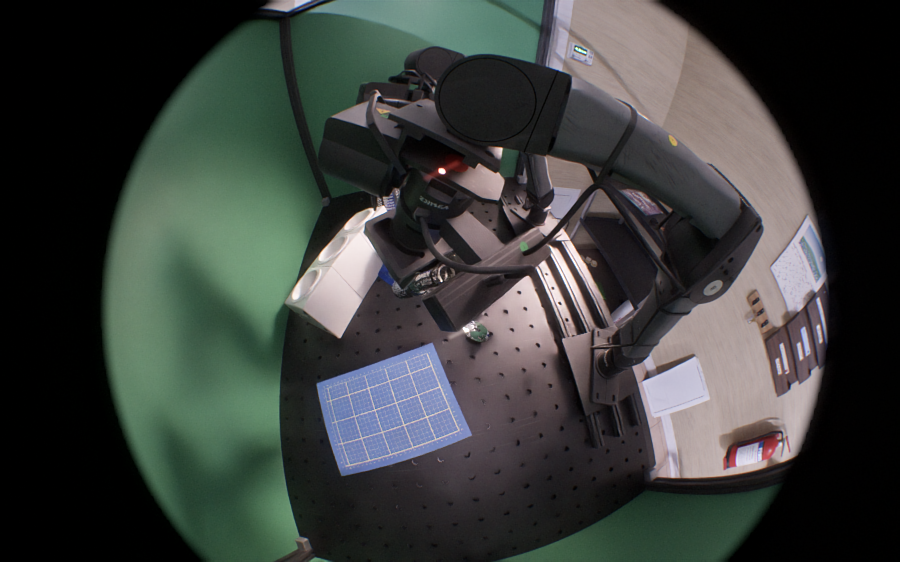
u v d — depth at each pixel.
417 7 0.192
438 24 0.272
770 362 0.280
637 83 0.473
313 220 0.685
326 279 0.437
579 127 0.080
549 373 0.473
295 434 0.362
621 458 0.363
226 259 0.268
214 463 0.131
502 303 0.559
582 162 0.101
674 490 0.216
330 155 0.112
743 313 0.503
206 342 0.204
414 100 0.183
